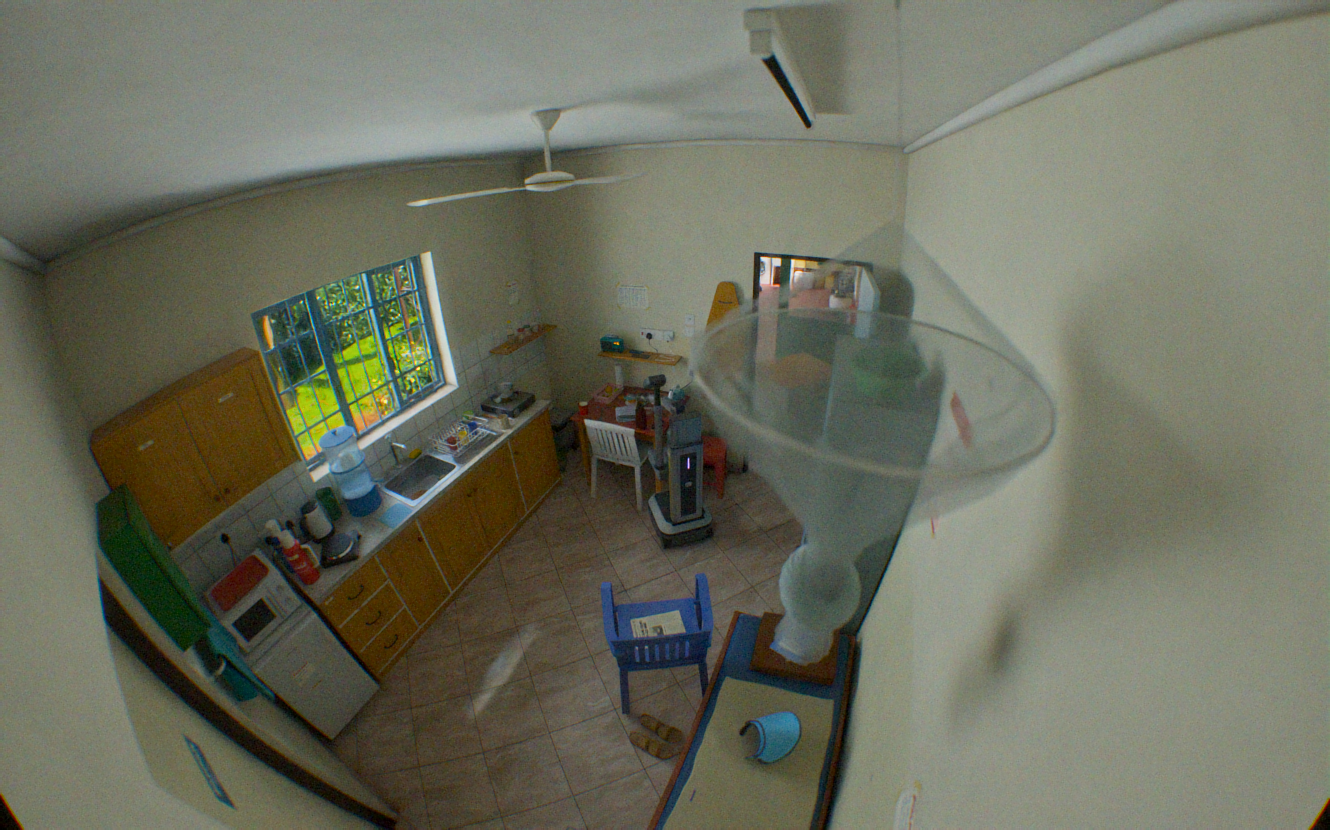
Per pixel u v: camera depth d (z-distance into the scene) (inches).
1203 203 8.93
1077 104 18.83
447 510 104.45
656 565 123.49
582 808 61.95
